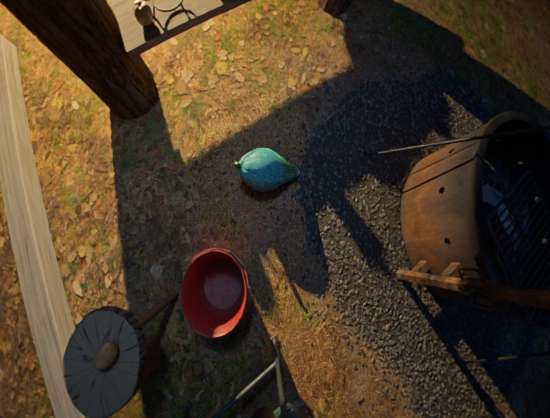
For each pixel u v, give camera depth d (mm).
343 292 1019
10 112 904
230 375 909
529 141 844
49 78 1039
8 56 976
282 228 1041
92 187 975
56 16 551
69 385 542
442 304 1062
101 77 789
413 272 958
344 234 1066
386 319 1023
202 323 756
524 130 558
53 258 891
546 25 1611
